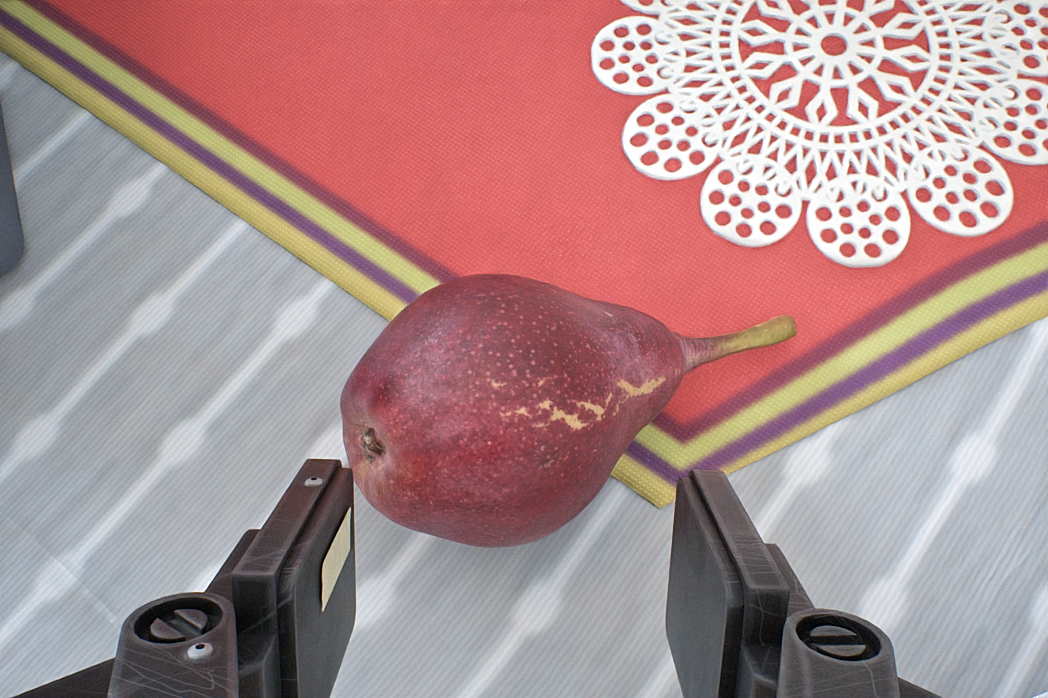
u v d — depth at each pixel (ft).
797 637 0.322
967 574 0.760
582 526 0.792
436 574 0.786
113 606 0.794
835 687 0.294
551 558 0.785
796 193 0.874
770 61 0.928
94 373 0.866
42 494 0.831
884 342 0.825
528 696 0.750
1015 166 0.874
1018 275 0.838
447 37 0.963
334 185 0.912
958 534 0.771
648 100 0.918
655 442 0.808
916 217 0.863
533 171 0.904
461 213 0.894
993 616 0.748
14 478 0.837
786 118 0.902
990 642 0.742
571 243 0.876
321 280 0.883
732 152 0.893
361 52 0.963
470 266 0.875
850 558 0.770
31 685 0.777
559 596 0.774
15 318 0.890
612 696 0.746
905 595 0.758
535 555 0.786
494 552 0.789
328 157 0.923
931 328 0.827
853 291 0.843
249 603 0.340
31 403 0.860
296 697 0.357
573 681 0.751
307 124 0.938
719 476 0.449
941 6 0.933
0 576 0.809
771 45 0.935
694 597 0.411
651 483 0.797
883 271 0.847
